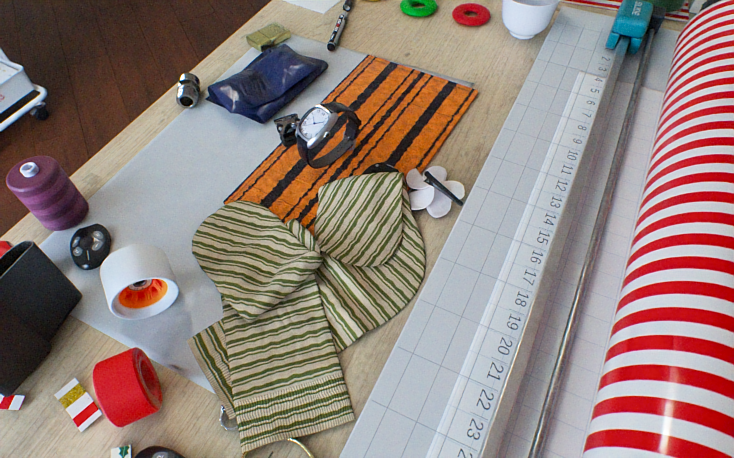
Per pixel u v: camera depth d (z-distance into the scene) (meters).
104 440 0.399
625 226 0.491
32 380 0.430
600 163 0.543
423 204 0.533
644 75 0.635
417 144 0.591
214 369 0.431
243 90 0.624
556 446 0.370
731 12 0.490
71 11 2.515
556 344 0.419
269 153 0.593
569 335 0.412
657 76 0.634
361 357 0.438
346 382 0.425
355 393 0.419
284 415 0.407
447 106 0.632
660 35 0.689
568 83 0.628
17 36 2.387
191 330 0.456
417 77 0.668
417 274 0.485
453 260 0.471
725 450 0.245
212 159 0.588
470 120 0.621
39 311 0.430
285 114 0.634
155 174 0.576
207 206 0.545
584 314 0.435
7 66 1.909
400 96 0.645
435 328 0.430
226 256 0.499
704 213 0.340
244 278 0.472
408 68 0.681
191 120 0.631
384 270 0.486
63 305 0.456
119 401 0.370
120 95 2.096
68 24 2.441
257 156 0.590
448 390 0.397
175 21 2.436
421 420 0.384
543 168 0.540
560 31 0.698
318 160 0.573
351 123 0.567
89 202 0.552
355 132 0.566
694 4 0.754
